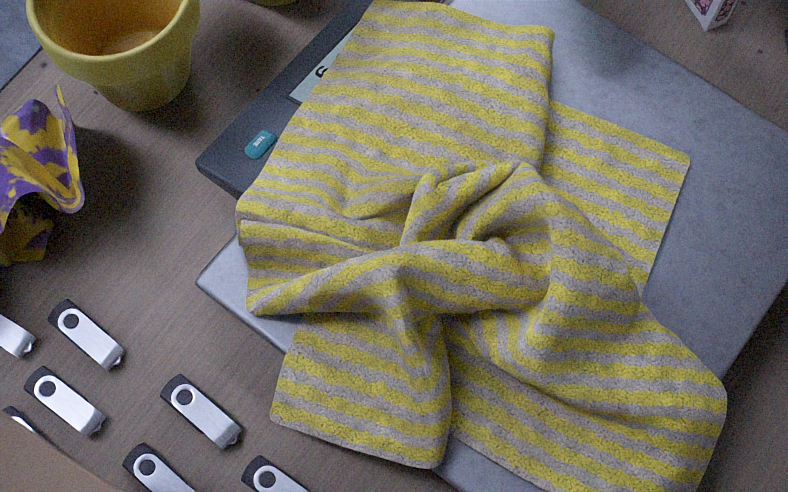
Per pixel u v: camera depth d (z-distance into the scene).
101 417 0.591
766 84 0.686
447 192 0.535
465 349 0.568
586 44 0.649
